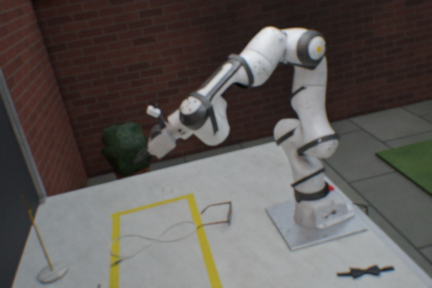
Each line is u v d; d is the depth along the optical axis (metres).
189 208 1.889
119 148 3.499
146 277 1.517
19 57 3.015
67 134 3.917
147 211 1.926
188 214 1.846
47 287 1.555
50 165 3.169
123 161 3.544
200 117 1.196
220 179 2.089
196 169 2.234
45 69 3.669
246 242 1.603
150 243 1.691
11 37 2.931
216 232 1.691
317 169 1.542
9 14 2.994
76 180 3.858
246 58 1.288
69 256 1.711
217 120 1.250
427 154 3.637
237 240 1.623
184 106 1.215
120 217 1.918
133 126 3.638
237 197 1.908
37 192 2.170
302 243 1.527
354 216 1.625
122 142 3.487
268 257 1.506
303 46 1.315
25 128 2.800
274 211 1.738
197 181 2.109
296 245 1.523
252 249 1.560
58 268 1.626
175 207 1.917
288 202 1.782
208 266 1.514
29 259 1.736
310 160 1.562
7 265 1.596
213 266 1.510
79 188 3.903
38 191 2.169
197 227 1.732
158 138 1.311
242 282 1.415
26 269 1.676
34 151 2.876
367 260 1.416
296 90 1.464
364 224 1.573
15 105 2.708
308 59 1.331
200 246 1.626
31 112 3.006
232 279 1.435
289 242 1.544
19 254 1.744
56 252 1.751
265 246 1.564
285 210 1.732
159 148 1.321
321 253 1.483
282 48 1.327
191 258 1.570
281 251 1.525
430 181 3.255
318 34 1.326
